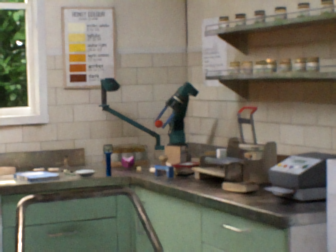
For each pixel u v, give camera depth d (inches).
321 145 138.31
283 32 147.82
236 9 163.20
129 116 180.14
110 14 176.84
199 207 127.30
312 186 115.21
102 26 176.31
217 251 122.40
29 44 174.38
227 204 117.63
